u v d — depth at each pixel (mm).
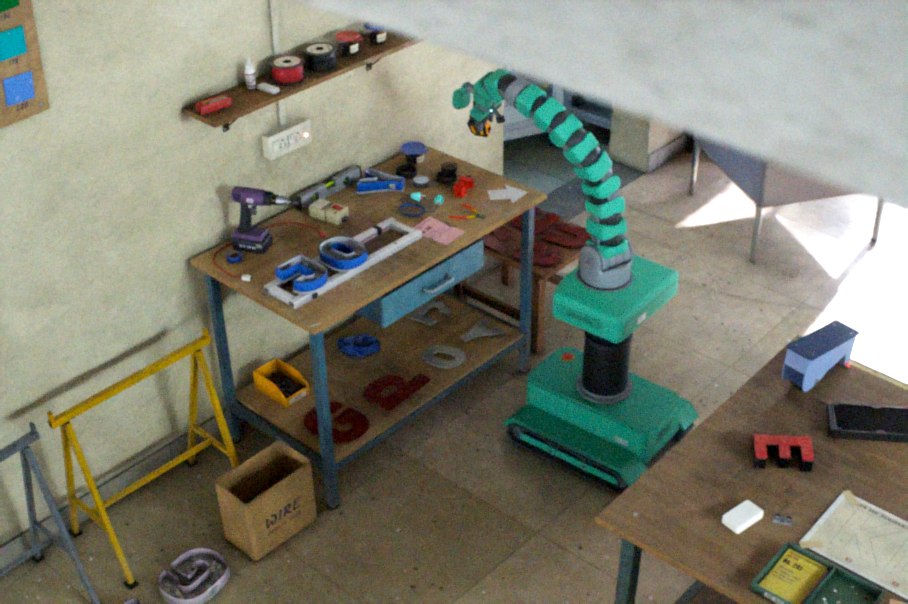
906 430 3062
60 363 3640
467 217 4069
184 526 3942
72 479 3687
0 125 3144
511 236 4709
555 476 4146
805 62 275
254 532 3745
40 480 3417
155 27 3432
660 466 3002
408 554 3841
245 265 3840
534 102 3671
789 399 3217
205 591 3650
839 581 2652
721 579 2676
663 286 3905
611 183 3737
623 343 3993
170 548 3855
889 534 2770
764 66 283
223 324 4016
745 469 2986
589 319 3804
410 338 4500
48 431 3702
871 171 275
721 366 4658
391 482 4127
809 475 2961
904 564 2685
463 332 4530
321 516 3987
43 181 3340
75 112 3334
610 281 3855
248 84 3725
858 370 3320
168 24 3464
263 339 4321
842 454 3024
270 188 4057
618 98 319
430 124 4570
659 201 5748
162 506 4021
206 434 4009
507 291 5107
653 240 5447
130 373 3885
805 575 2667
